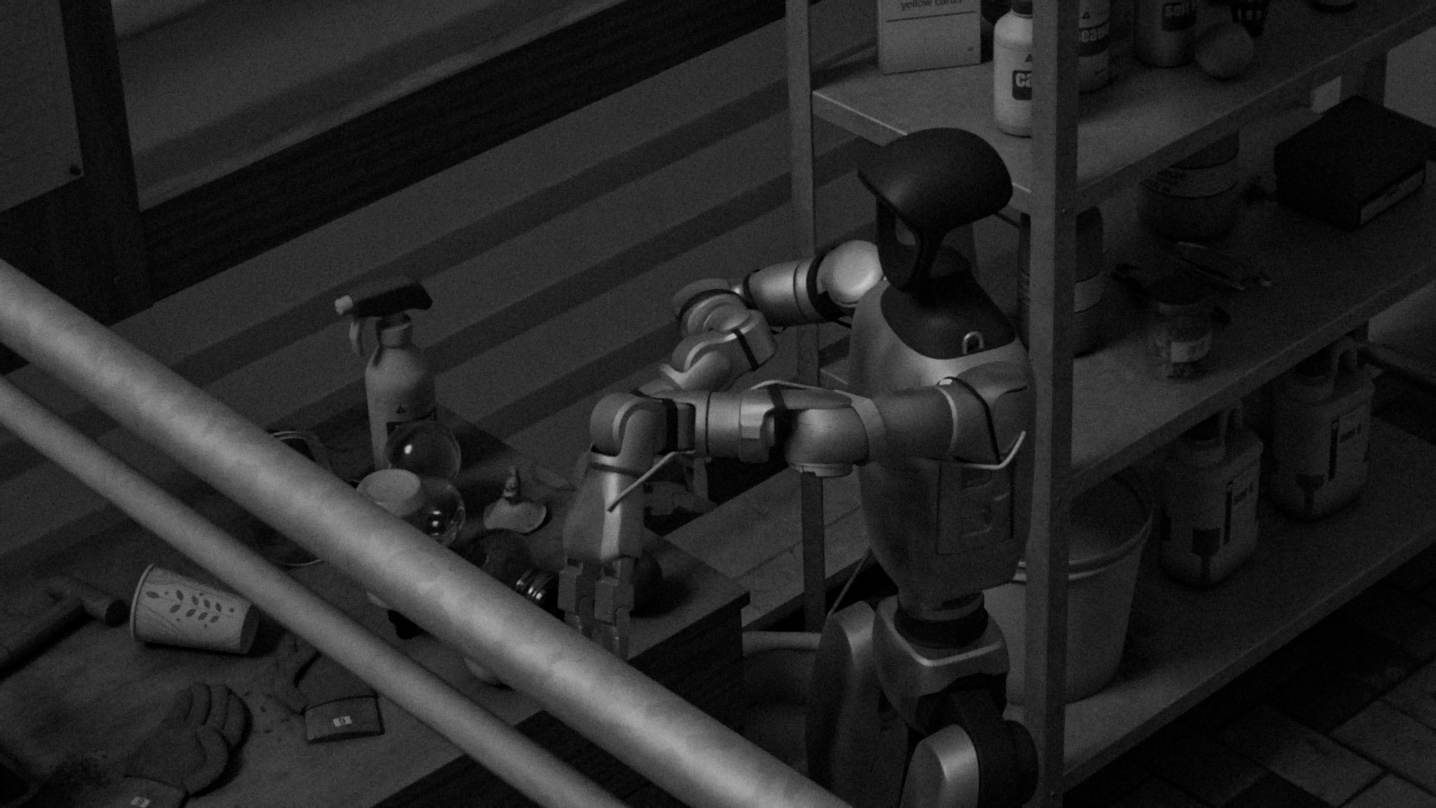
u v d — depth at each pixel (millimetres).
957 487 3266
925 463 3246
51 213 3360
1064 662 4079
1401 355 5185
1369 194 4380
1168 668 4356
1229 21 4069
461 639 1377
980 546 3316
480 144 3753
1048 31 3603
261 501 1462
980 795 3396
